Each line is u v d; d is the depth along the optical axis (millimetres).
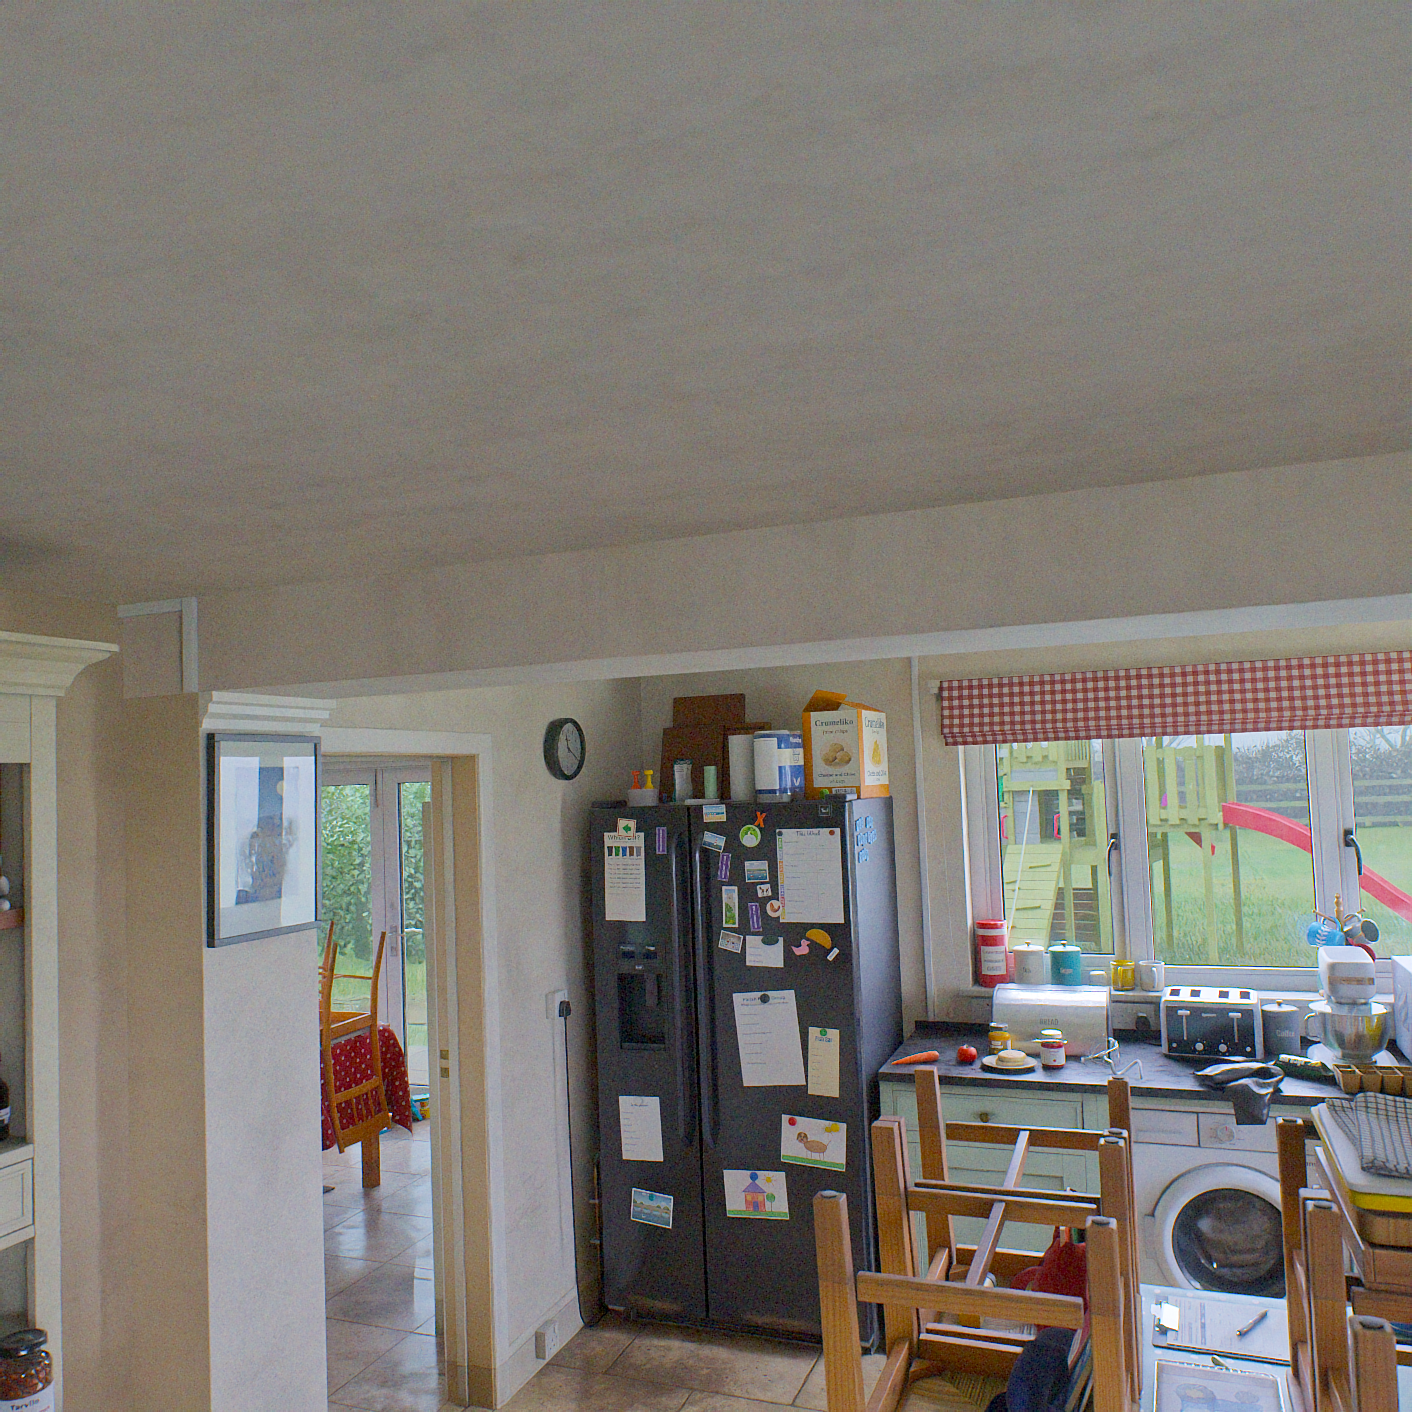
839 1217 1718
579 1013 4037
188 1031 2214
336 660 2119
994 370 1138
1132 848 4082
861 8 589
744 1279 3667
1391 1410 1248
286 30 589
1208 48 632
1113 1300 1571
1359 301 995
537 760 3860
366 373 1081
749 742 3954
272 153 702
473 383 1119
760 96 663
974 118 694
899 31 609
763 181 759
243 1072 2289
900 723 4288
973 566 1700
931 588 1722
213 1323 2179
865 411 1252
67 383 1075
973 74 649
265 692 2295
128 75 620
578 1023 4026
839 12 592
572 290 916
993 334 1043
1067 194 791
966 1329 2063
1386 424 1373
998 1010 3853
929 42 619
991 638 1823
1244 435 1399
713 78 644
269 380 1089
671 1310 3754
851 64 636
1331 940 3714
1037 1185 3464
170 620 2272
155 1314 2218
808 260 878
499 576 1998
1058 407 1263
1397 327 1060
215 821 2225
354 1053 5185
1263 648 3848
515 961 3657
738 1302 3671
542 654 1960
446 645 2032
